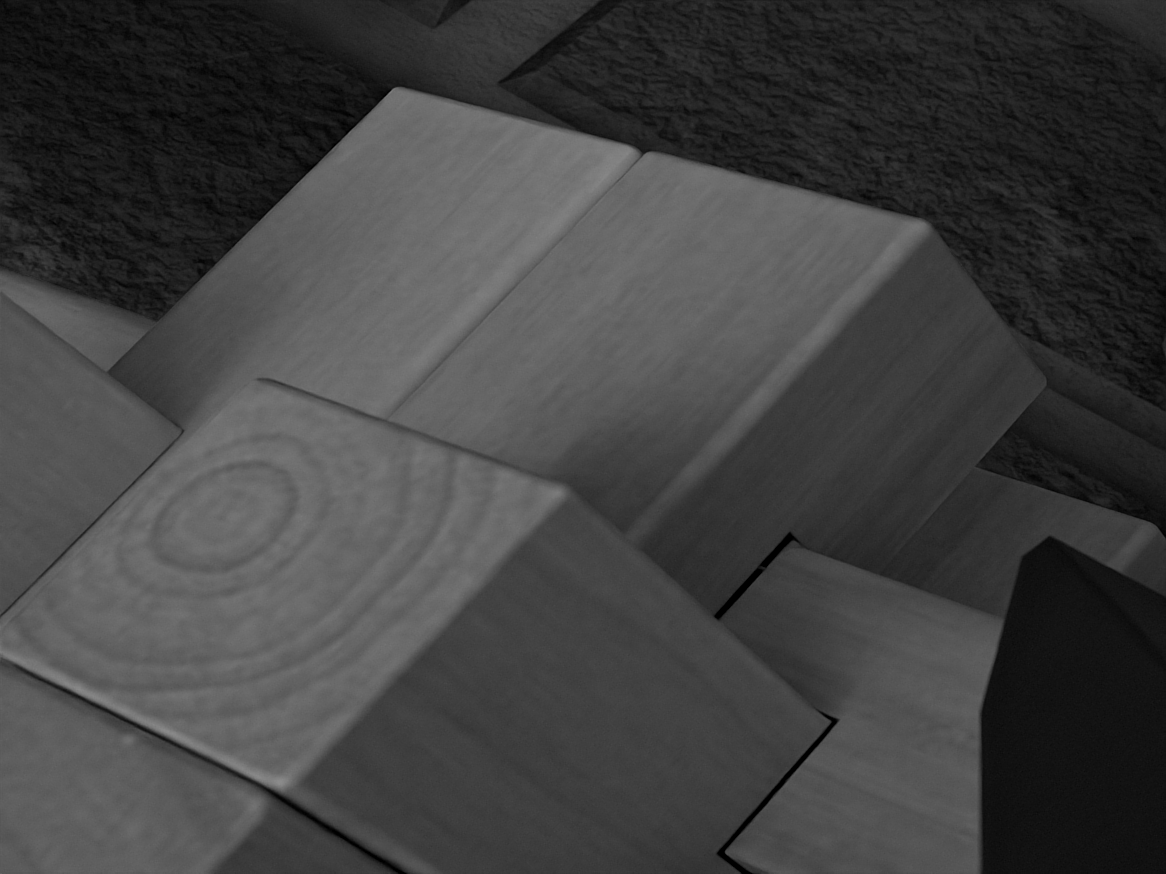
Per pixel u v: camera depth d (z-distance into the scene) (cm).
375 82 35.6
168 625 10.2
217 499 10.5
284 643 9.9
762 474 12.0
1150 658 8.4
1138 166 37.3
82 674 10.2
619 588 10.3
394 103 14.0
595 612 10.3
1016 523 14.9
